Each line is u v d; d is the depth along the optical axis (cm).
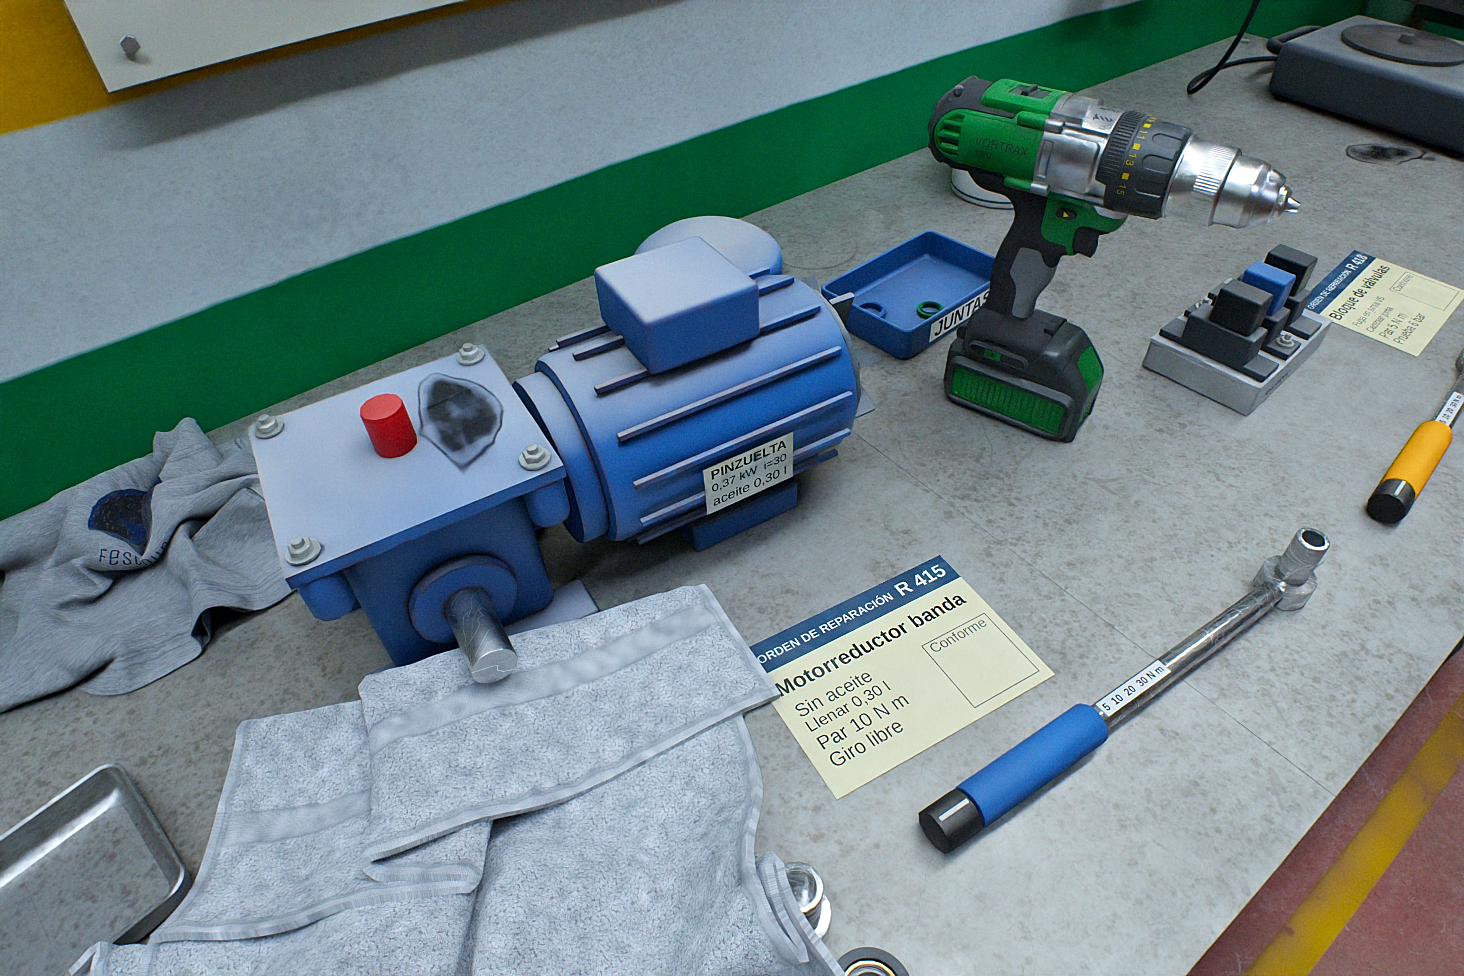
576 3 65.7
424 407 45.9
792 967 35.4
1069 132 48.6
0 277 52.6
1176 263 78.4
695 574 53.9
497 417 45.0
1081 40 105.7
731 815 40.0
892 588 52.2
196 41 50.6
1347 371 65.7
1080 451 60.4
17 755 46.2
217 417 66.8
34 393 57.6
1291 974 112.9
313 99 58.4
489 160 68.8
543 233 75.6
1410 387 64.0
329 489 41.5
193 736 46.8
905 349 68.1
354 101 60.1
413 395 46.7
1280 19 133.3
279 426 45.0
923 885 39.5
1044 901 38.6
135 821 42.7
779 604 51.9
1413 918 116.8
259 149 58.0
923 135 98.1
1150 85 111.9
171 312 60.4
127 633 49.9
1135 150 46.7
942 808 39.7
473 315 76.0
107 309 57.6
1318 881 121.6
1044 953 37.0
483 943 34.4
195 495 55.7
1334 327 70.1
